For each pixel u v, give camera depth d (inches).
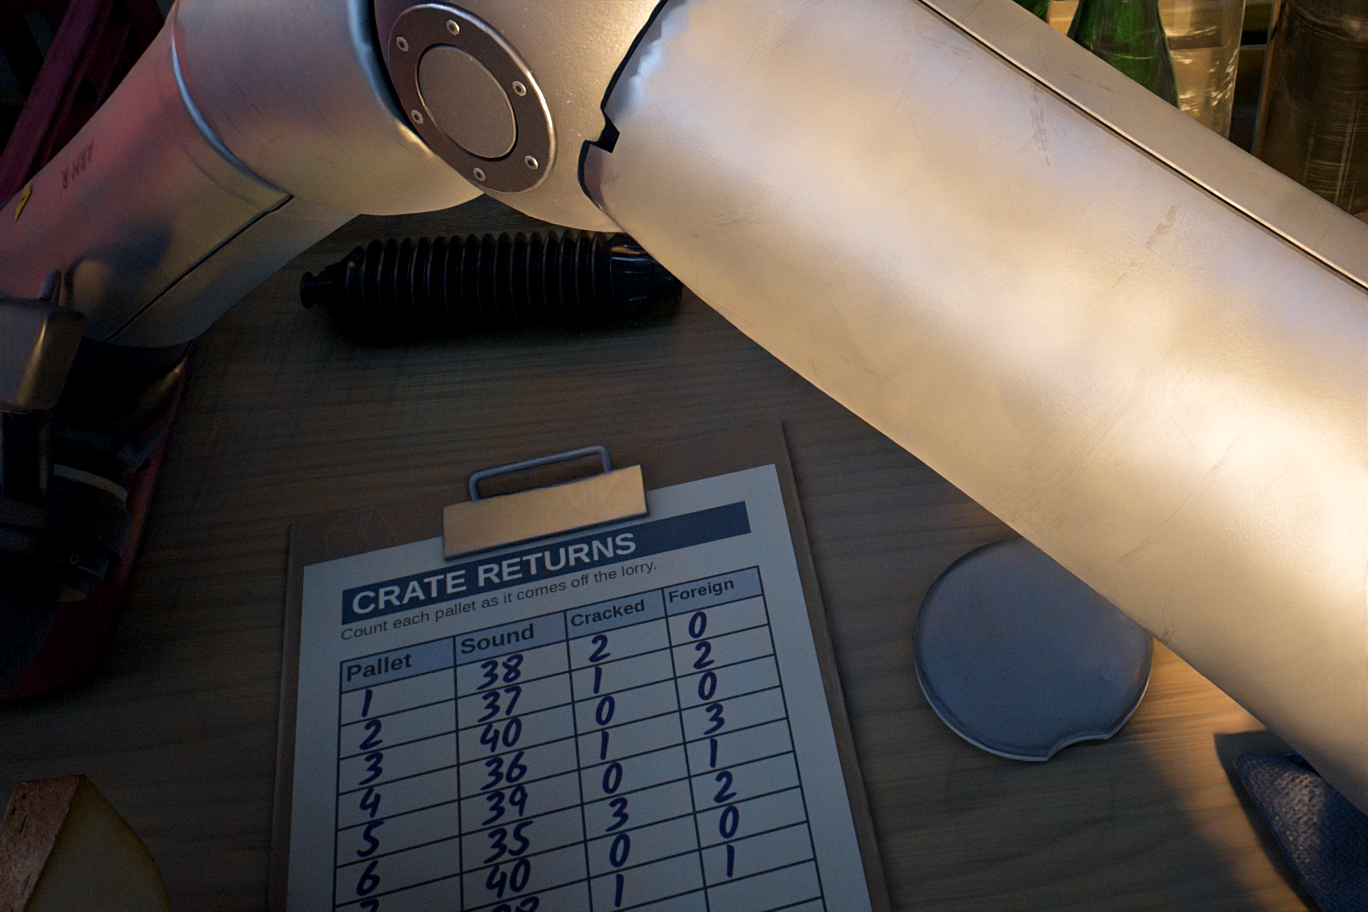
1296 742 10.52
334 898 24.67
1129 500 10.22
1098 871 24.89
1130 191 10.54
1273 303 10.22
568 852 25.10
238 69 13.34
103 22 29.79
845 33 10.89
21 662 18.63
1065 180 10.54
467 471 30.70
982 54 11.01
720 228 10.95
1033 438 10.41
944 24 11.09
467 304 32.31
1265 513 9.89
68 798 21.56
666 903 24.50
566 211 11.86
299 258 34.97
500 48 11.00
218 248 15.93
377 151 12.80
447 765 26.19
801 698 26.93
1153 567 10.32
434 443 31.20
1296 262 10.44
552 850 25.13
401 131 12.47
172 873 25.18
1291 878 24.76
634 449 31.01
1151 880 24.78
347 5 12.35
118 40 30.61
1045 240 10.38
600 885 24.72
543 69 11.00
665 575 28.74
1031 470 10.52
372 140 12.72
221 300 17.66
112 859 22.57
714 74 10.82
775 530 29.39
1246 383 10.02
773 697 26.96
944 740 26.51
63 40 28.82
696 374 32.36
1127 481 10.19
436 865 25.00
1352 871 24.00
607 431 31.34
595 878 24.80
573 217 11.97
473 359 32.76
